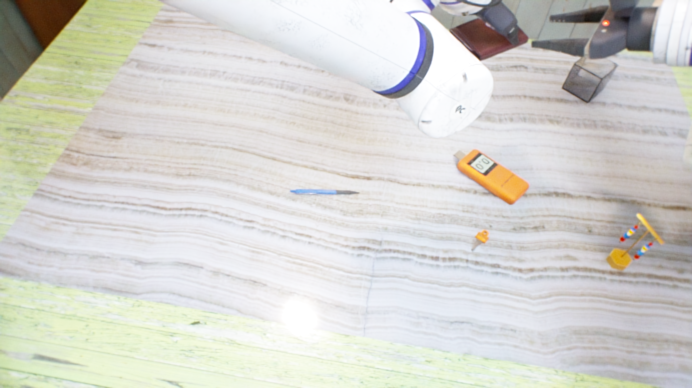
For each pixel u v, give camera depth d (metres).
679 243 0.929
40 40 2.137
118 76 1.181
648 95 1.182
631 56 1.272
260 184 0.992
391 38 0.449
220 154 1.038
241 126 1.089
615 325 0.827
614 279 0.879
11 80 2.093
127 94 1.143
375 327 0.815
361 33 0.422
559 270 0.888
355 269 0.880
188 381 0.757
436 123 0.536
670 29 0.619
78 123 1.085
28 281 0.853
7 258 0.878
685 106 1.161
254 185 0.990
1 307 0.823
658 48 0.638
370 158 1.040
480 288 0.863
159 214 0.942
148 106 1.121
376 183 1.000
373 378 0.766
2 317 0.812
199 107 1.122
